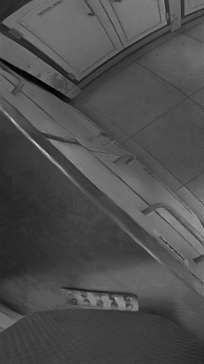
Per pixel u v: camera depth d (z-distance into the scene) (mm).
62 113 481
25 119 231
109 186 250
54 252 198
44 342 60
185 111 887
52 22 440
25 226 202
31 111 279
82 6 409
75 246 189
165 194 611
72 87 923
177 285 166
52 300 217
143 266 172
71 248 190
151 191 456
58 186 182
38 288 219
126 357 50
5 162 195
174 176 967
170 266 169
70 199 180
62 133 302
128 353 54
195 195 950
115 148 645
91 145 390
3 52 471
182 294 166
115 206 196
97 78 969
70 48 627
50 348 54
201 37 754
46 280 211
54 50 591
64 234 189
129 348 59
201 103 856
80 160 252
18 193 197
